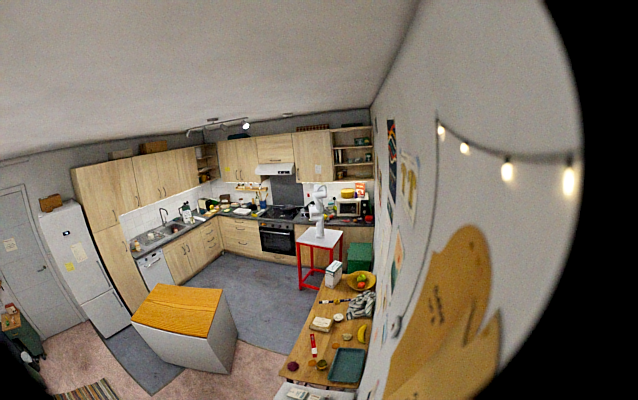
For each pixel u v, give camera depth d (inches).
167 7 9.13
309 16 12.66
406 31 13.40
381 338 19.76
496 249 3.43
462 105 7.13
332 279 53.40
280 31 15.08
